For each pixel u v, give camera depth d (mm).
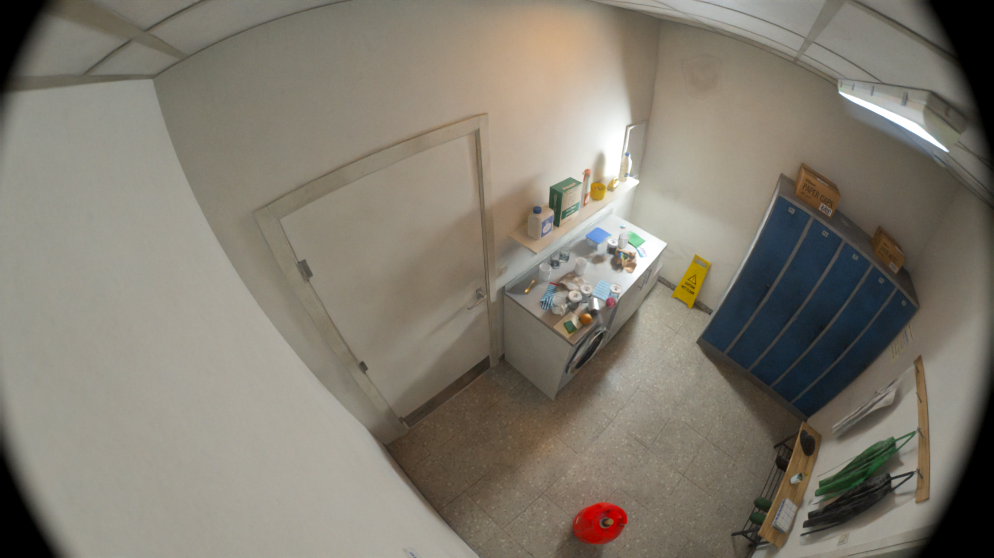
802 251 1569
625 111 2225
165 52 293
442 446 2326
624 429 2312
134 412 149
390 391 1988
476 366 2626
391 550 564
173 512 119
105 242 190
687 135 2376
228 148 743
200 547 117
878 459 523
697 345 2801
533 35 1297
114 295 188
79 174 133
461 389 2669
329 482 598
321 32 746
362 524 561
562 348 2053
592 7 1408
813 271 1530
